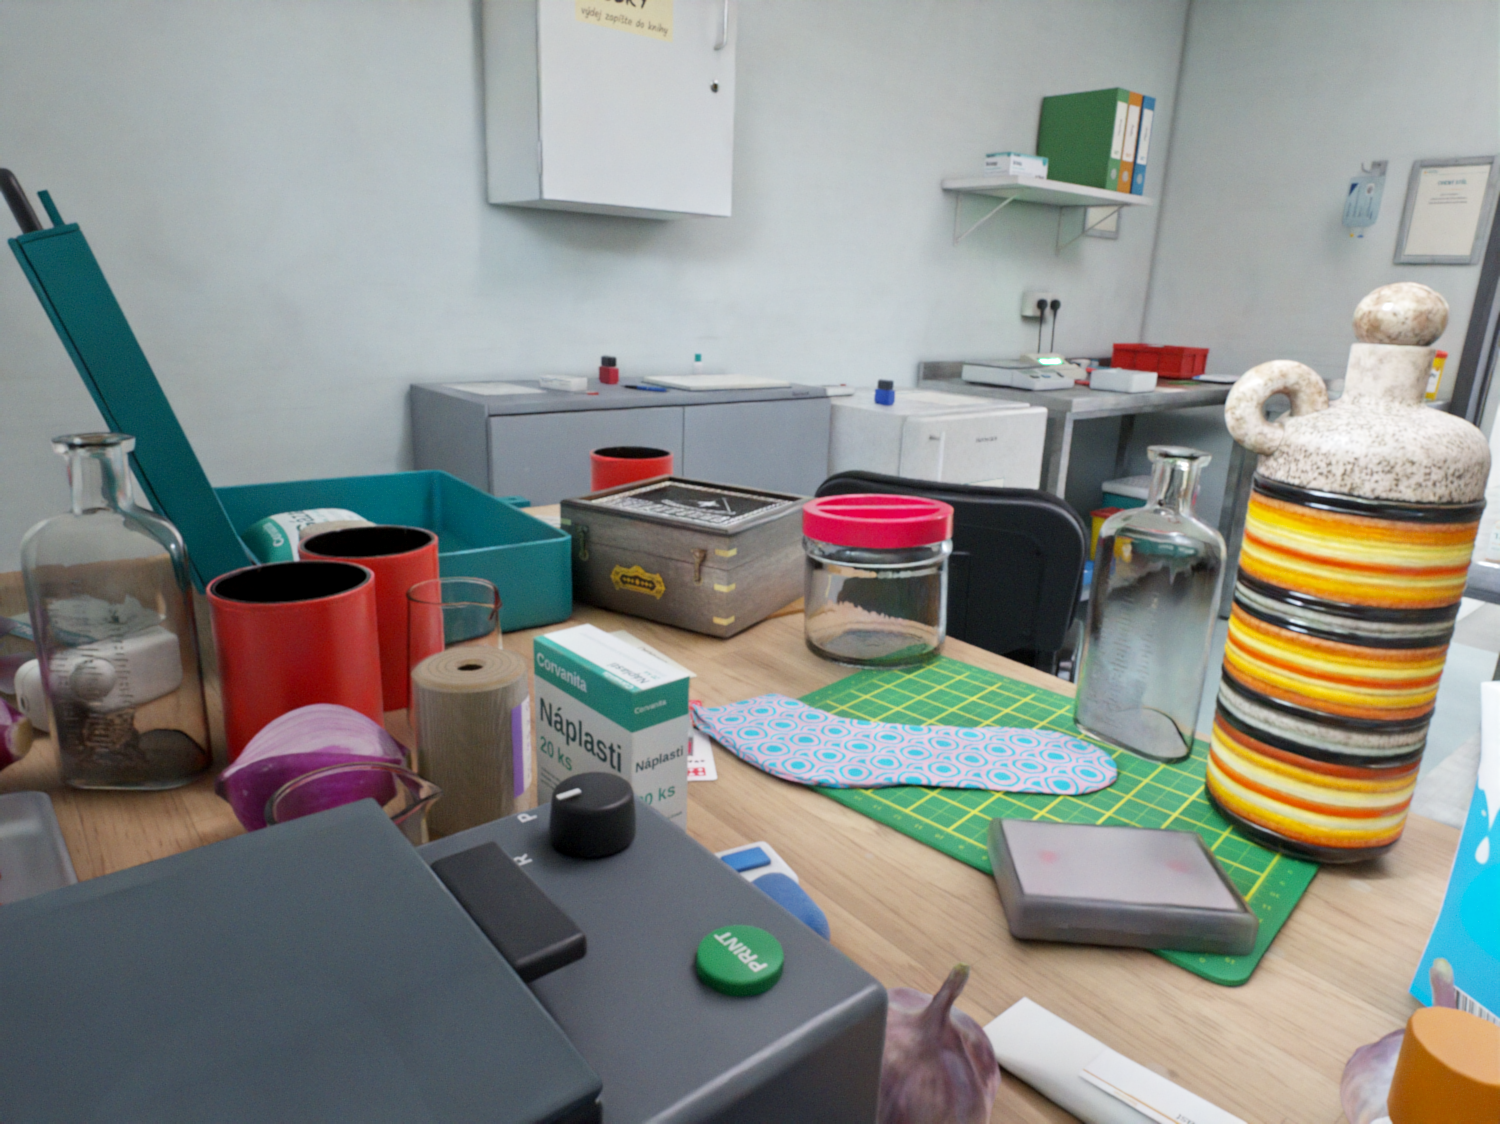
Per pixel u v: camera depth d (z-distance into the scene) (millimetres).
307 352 2016
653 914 257
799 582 822
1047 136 3337
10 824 447
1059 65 3361
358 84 1961
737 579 728
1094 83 3510
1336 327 3545
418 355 2166
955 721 605
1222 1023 365
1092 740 586
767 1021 221
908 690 649
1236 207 3754
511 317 2286
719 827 482
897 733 575
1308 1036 360
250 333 1940
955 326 3328
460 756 450
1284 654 447
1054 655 1806
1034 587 1752
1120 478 4113
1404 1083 158
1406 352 421
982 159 3218
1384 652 426
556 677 427
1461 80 3157
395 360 2136
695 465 2198
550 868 275
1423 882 461
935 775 527
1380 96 3336
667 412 2114
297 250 1960
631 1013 222
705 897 265
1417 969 380
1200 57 3777
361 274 2049
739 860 419
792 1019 222
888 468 2456
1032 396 2911
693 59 2139
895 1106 285
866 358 3085
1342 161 3453
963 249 3262
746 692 643
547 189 1992
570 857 281
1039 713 621
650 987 230
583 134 2015
